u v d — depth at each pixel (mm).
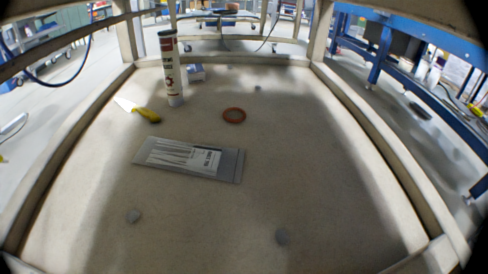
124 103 566
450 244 168
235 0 5605
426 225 245
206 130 480
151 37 2162
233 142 450
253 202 330
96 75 1174
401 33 955
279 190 351
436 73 578
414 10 248
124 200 308
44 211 243
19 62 111
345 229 278
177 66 486
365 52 1110
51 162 315
